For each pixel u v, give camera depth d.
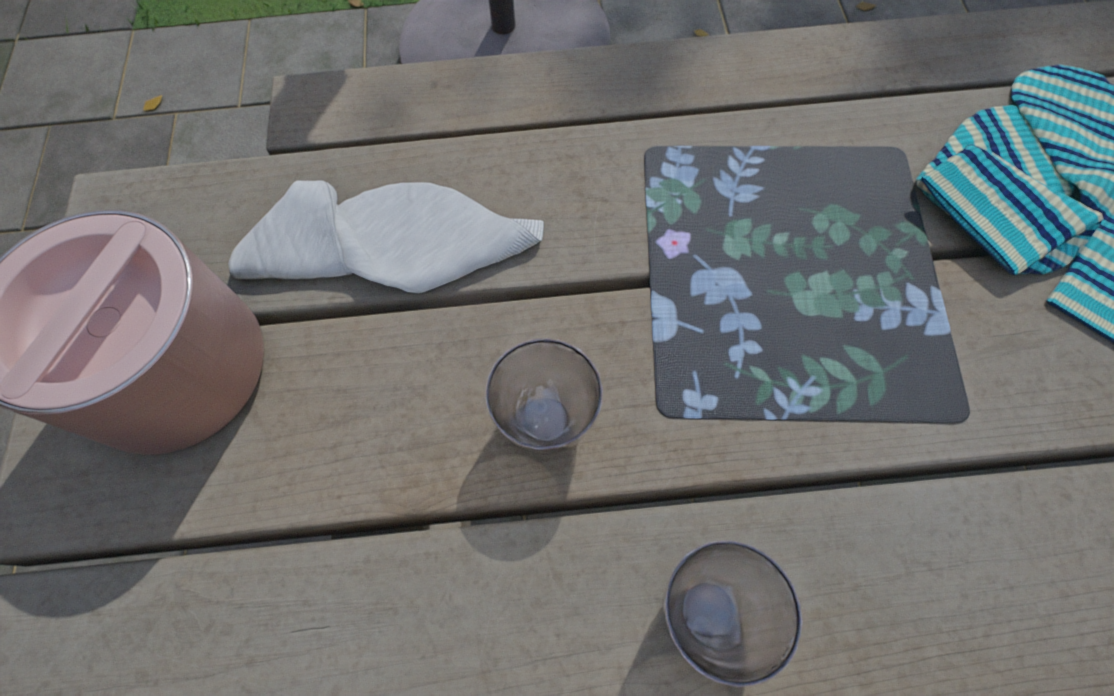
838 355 0.407
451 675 0.343
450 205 0.458
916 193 0.455
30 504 0.386
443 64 0.919
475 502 0.379
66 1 1.646
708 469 0.382
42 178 1.421
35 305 0.348
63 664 0.351
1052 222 0.415
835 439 0.387
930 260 0.432
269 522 0.378
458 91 0.898
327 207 0.432
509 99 0.890
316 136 0.874
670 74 0.899
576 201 0.460
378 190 0.466
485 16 1.459
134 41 1.582
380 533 0.413
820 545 0.364
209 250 0.453
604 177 0.468
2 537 0.379
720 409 0.395
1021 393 0.395
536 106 0.883
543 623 0.352
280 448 0.395
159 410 0.339
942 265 0.431
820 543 0.364
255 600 0.361
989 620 0.346
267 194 0.471
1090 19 0.918
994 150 0.461
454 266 0.427
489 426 0.396
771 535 0.367
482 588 0.360
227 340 0.364
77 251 0.352
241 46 1.564
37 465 0.395
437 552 0.368
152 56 1.560
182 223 0.463
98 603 0.363
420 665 0.346
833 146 0.471
